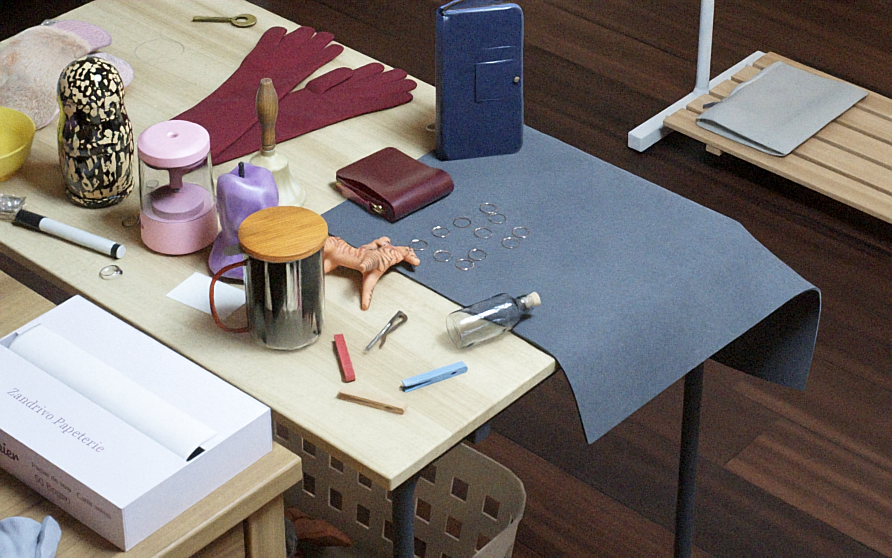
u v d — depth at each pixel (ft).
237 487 6.319
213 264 7.487
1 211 7.772
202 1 9.370
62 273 7.508
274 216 7.092
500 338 7.208
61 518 6.187
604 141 12.847
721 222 7.820
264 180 7.407
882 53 13.886
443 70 7.988
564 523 9.817
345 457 6.683
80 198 7.867
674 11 14.368
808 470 10.175
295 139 8.341
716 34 14.085
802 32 14.128
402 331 7.234
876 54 13.873
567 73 13.586
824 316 11.288
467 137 8.156
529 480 10.080
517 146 8.229
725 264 7.688
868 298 11.440
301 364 7.063
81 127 7.714
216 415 6.363
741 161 12.667
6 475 6.351
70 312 6.813
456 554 9.241
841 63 13.758
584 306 7.343
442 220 7.821
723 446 10.324
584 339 7.202
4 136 8.225
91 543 6.095
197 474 6.215
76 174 7.802
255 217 7.085
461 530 9.180
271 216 7.092
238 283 7.470
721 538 9.743
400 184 7.891
